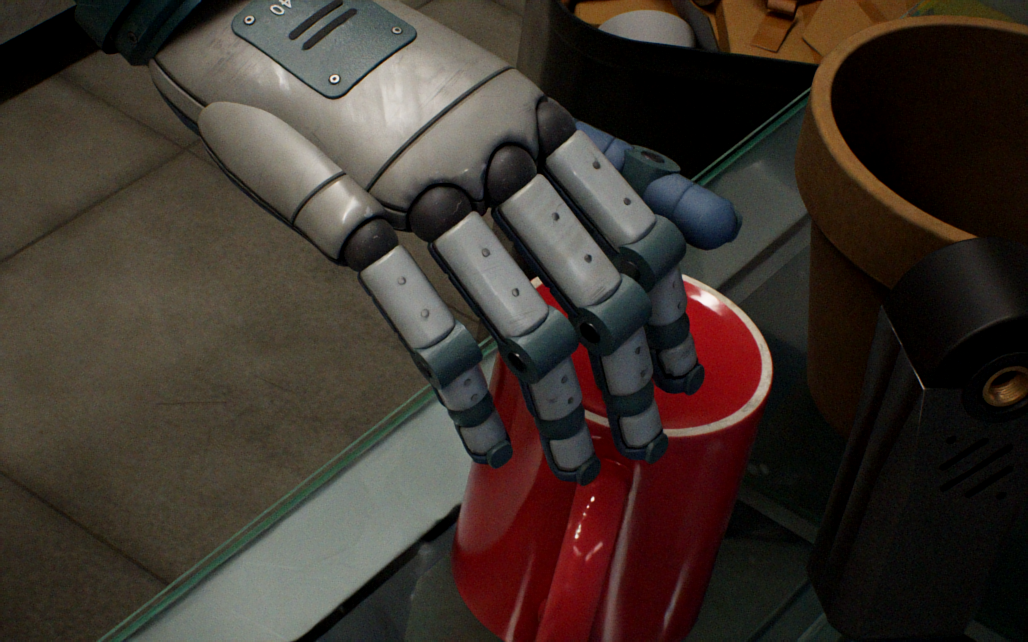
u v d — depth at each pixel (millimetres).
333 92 706
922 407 788
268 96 711
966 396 788
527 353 697
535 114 714
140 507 2202
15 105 2588
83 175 2524
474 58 719
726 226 730
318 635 838
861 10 2055
